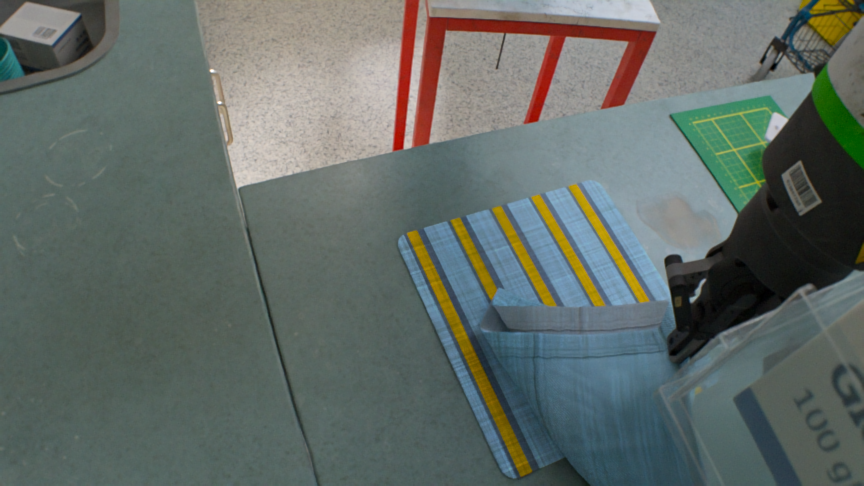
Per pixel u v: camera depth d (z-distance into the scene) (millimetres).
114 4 742
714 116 732
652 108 730
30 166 603
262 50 1960
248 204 602
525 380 507
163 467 465
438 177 641
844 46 274
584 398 484
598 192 649
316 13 2080
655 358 474
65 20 837
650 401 455
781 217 324
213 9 2054
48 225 568
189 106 663
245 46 1964
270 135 1773
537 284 584
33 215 572
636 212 642
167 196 599
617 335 501
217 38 1976
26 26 826
